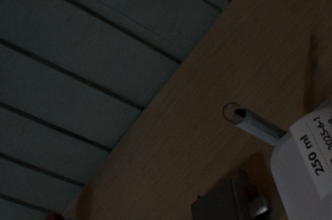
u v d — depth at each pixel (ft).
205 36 1.520
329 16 1.012
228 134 1.180
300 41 1.074
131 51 1.552
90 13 1.422
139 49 1.554
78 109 1.665
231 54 1.330
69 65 1.554
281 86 1.072
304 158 0.645
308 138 0.655
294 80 1.038
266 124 0.808
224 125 1.212
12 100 1.591
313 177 0.613
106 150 1.843
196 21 1.530
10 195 1.924
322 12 1.041
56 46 1.466
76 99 1.633
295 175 0.708
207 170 1.192
